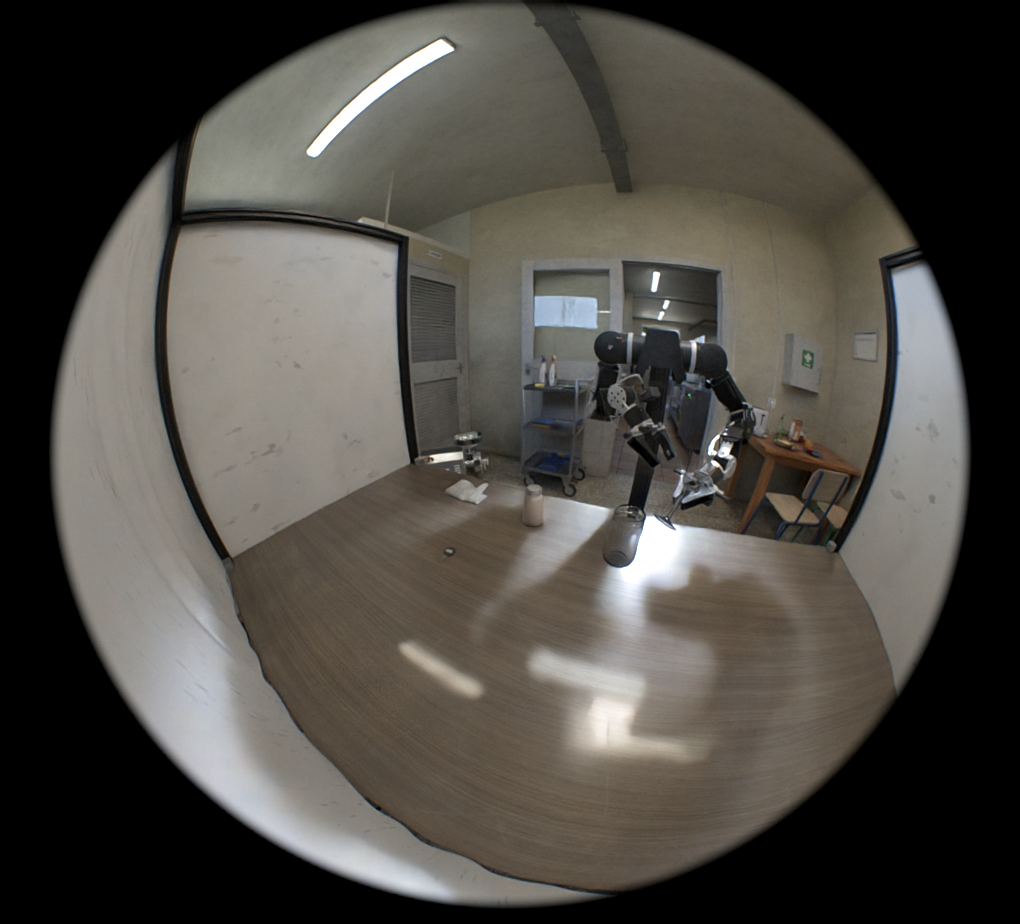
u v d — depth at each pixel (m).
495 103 0.533
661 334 0.589
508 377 2.615
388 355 0.843
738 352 1.501
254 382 0.443
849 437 0.826
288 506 0.587
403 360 0.873
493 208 1.949
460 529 0.648
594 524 0.661
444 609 0.414
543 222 1.829
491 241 2.124
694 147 0.566
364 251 0.609
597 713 0.222
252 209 0.212
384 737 0.172
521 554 0.563
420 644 0.338
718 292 1.474
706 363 0.558
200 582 0.175
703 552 0.507
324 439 0.681
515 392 2.637
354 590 0.426
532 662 0.316
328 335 0.616
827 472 0.630
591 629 0.368
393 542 0.584
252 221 0.245
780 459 1.110
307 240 0.424
